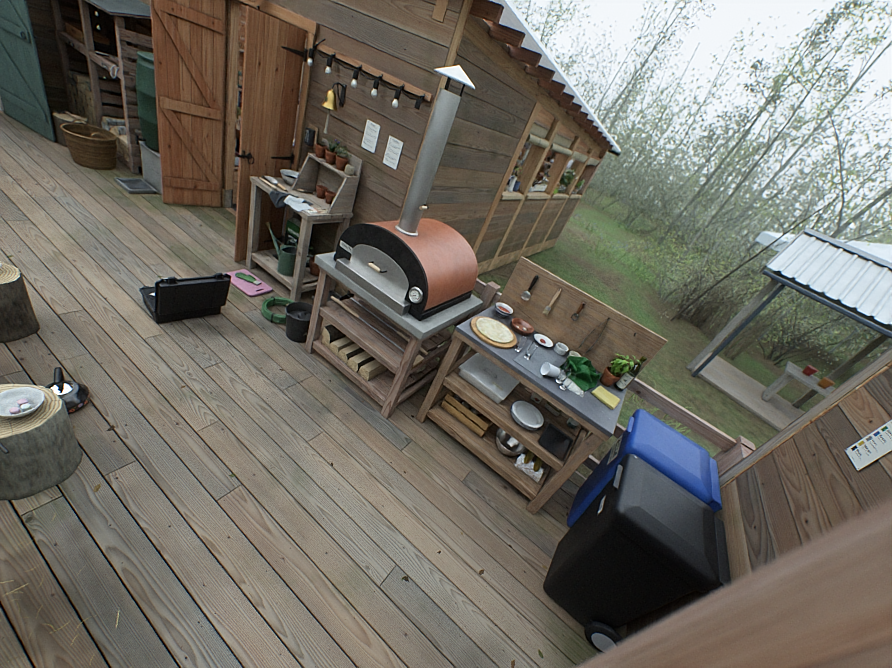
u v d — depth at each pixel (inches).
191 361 99.15
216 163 161.76
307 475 85.38
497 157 155.93
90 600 57.11
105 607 57.09
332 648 62.69
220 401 92.64
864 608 12.62
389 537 80.77
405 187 118.45
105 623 55.75
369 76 112.85
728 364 306.93
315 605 66.56
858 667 13.60
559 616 80.20
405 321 89.10
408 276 88.18
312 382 108.42
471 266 104.32
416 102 103.81
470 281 105.64
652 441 83.09
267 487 80.05
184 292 99.48
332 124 126.15
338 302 111.36
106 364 89.68
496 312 104.45
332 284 146.15
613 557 68.63
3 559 57.31
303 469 86.20
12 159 145.28
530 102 151.33
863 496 53.26
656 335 89.18
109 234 129.58
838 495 57.08
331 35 115.61
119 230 133.42
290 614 64.30
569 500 107.33
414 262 85.95
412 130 110.80
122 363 91.42
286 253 130.28
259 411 94.38
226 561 67.07
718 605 15.16
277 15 122.51
